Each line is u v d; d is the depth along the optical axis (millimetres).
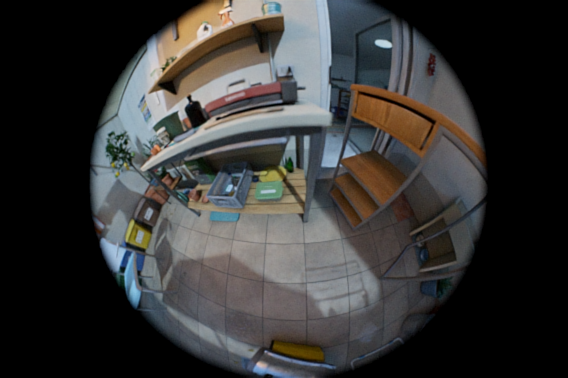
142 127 394
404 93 395
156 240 621
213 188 760
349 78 2629
